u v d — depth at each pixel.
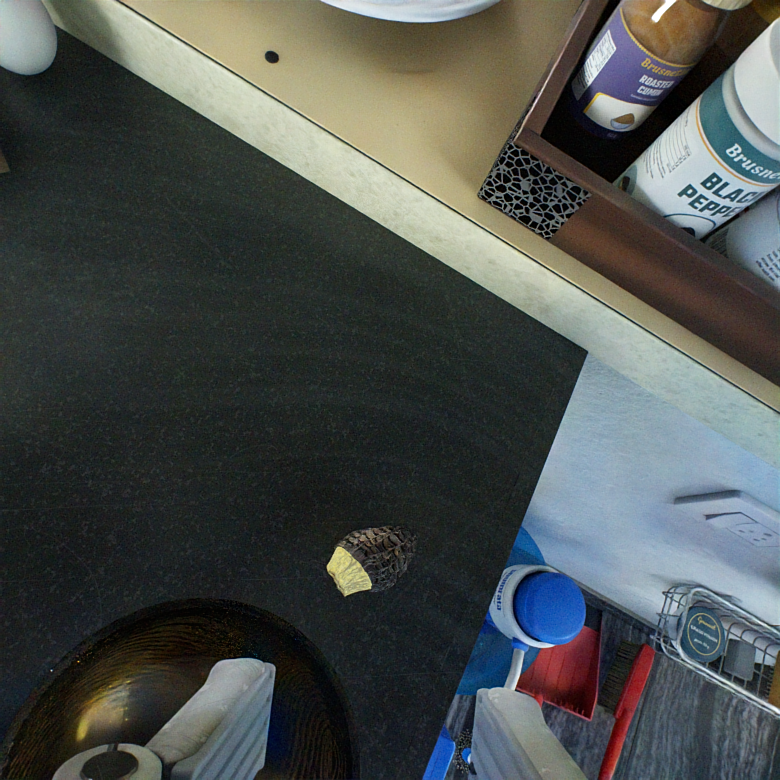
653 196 0.295
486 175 0.335
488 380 0.356
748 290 0.296
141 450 0.294
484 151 0.339
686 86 0.358
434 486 0.329
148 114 0.345
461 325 0.362
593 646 1.183
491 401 0.353
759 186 0.264
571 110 0.329
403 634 0.303
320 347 0.333
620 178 0.323
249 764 0.112
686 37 0.271
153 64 0.335
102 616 0.270
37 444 0.282
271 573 0.294
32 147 0.321
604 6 0.326
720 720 1.216
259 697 0.114
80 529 0.277
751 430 0.374
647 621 1.141
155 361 0.307
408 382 0.342
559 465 0.672
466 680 1.104
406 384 0.341
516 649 0.608
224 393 0.312
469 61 0.355
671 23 0.268
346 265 0.352
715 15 0.265
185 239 0.330
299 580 0.296
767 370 0.340
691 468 0.534
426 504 0.325
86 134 0.331
